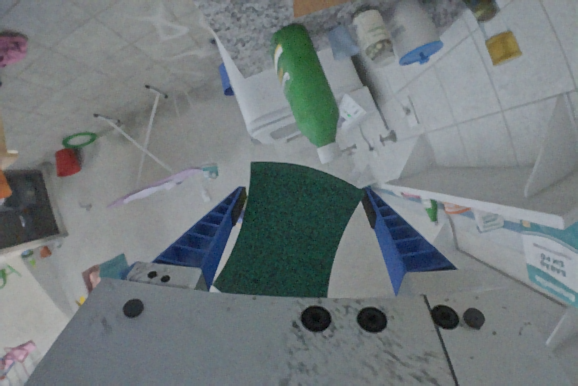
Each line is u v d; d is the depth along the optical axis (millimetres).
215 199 2480
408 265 99
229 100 2424
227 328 60
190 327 59
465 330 54
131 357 50
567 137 322
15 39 842
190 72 2082
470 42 499
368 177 1868
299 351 54
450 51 583
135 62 1602
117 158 2524
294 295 131
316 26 508
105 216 2567
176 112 2460
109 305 63
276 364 51
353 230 2417
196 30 1556
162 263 97
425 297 65
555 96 338
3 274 1733
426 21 479
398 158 1256
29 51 994
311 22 485
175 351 53
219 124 2441
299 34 468
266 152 2428
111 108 2059
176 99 2454
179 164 2484
